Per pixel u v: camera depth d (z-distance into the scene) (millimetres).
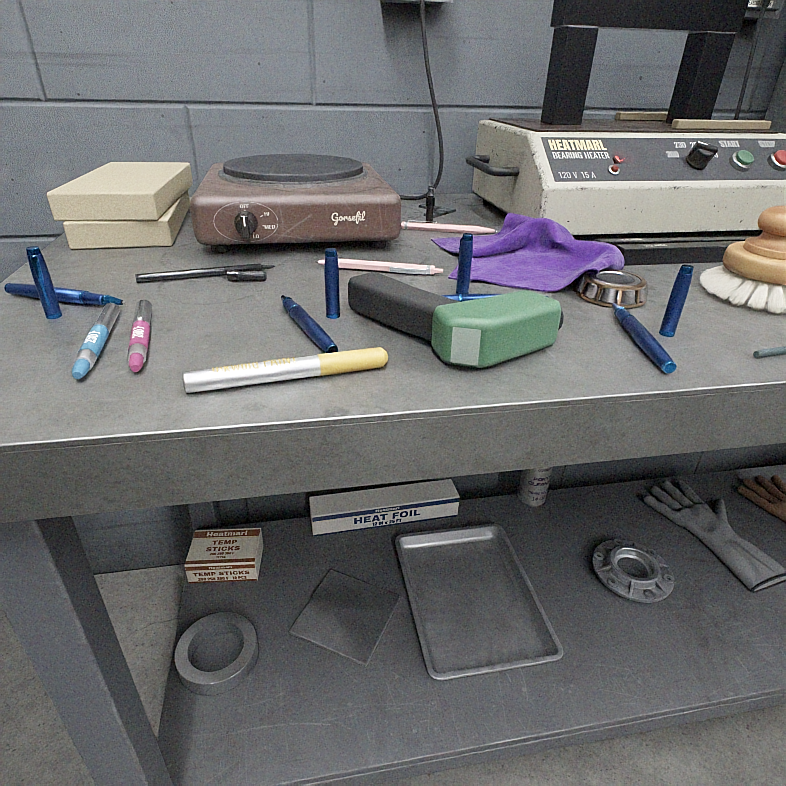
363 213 625
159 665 1118
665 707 848
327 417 344
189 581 1025
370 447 362
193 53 821
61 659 467
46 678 476
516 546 1129
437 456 376
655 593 1002
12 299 500
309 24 829
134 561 1312
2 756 965
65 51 792
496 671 893
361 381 384
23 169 858
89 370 389
